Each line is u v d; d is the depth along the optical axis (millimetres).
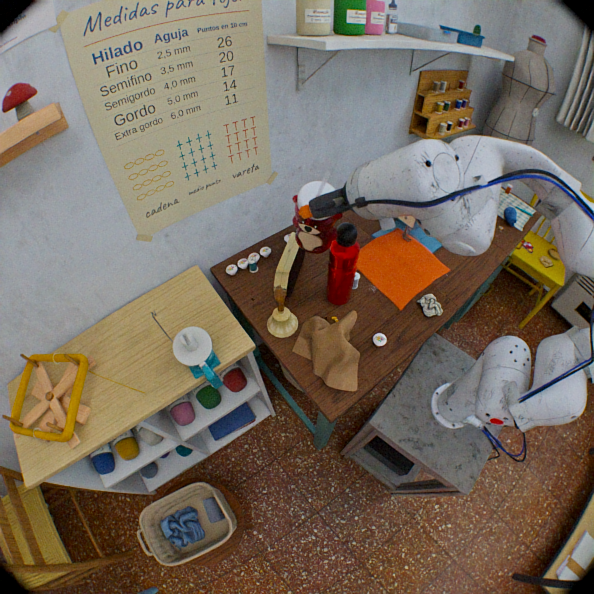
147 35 391
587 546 609
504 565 845
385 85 836
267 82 620
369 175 305
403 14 649
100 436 565
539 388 353
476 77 1082
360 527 1051
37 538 608
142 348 704
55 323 668
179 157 626
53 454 525
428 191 244
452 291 839
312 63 645
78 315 709
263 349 1534
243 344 709
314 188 505
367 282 865
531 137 1119
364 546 999
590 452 1068
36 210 473
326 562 965
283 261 780
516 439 1211
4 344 577
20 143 363
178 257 827
